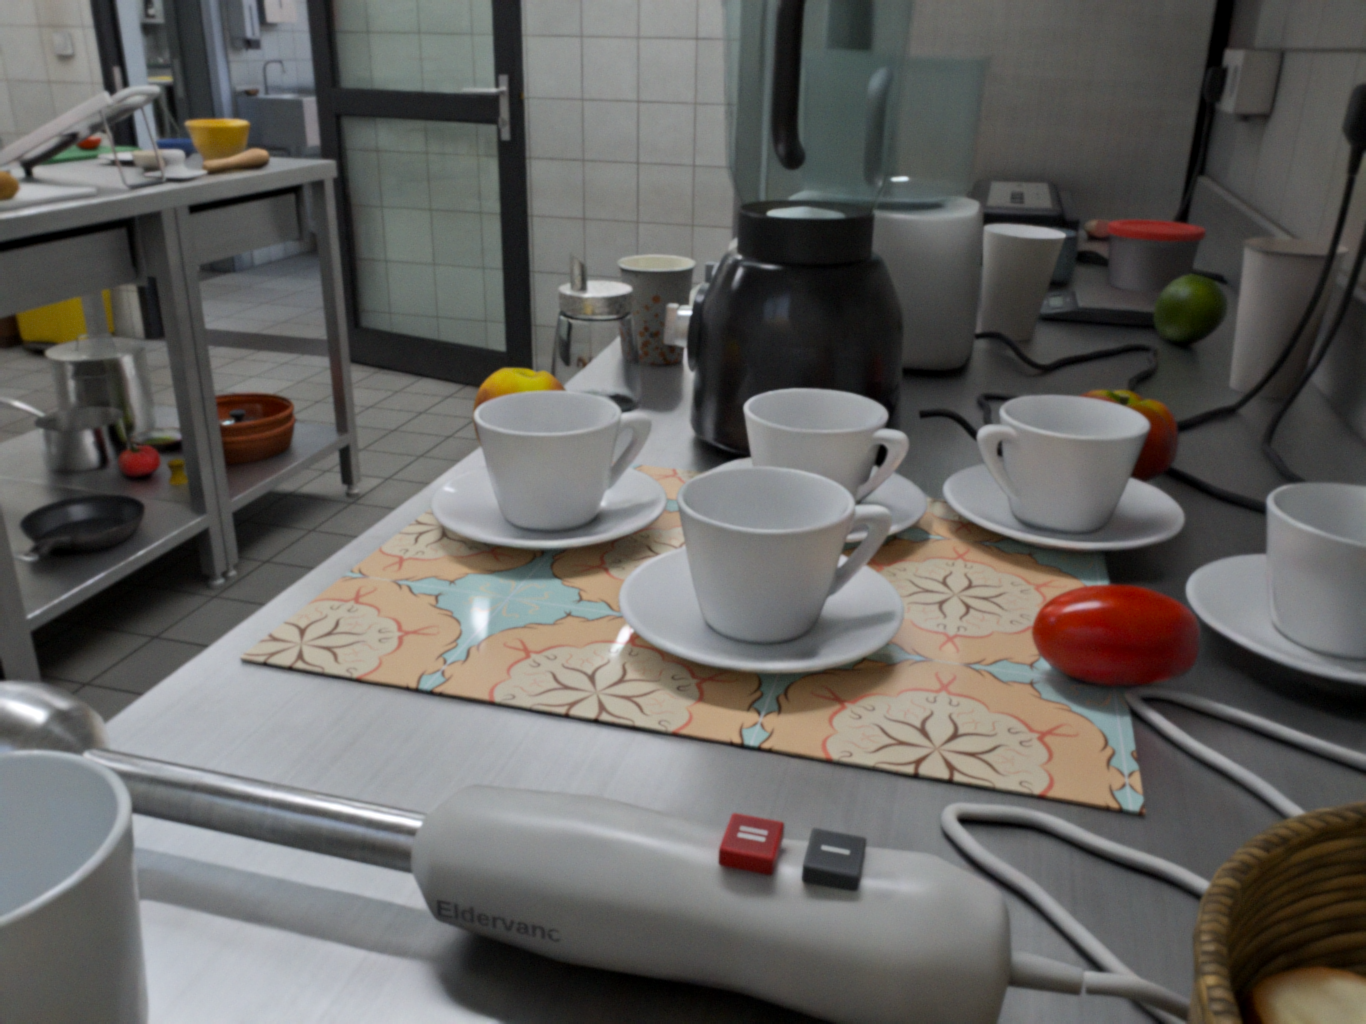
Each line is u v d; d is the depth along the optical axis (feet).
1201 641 2.043
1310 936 1.170
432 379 14.079
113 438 9.273
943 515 2.547
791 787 1.621
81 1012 1.024
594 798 1.306
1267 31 5.248
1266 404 3.419
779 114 2.392
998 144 6.652
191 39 18.675
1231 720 1.793
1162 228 5.011
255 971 1.286
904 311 3.558
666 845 1.229
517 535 2.326
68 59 14.392
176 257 7.799
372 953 1.314
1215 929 0.993
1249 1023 1.049
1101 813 1.579
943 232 3.483
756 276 2.721
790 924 1.164
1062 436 2.274
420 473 11.060
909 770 1.651
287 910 1.376
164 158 7.960
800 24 2.331
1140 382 3.618
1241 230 4.993
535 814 1.270
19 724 1.413
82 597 7.331
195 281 8.013
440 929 1.351
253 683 1.853
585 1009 1.244
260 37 20.001
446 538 2.381
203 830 1.511
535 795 1.307
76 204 6.855
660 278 3.578
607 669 1.899
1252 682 1.914
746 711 1.788
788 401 2.528
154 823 1.522
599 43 12.573
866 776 1.649
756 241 2.745
